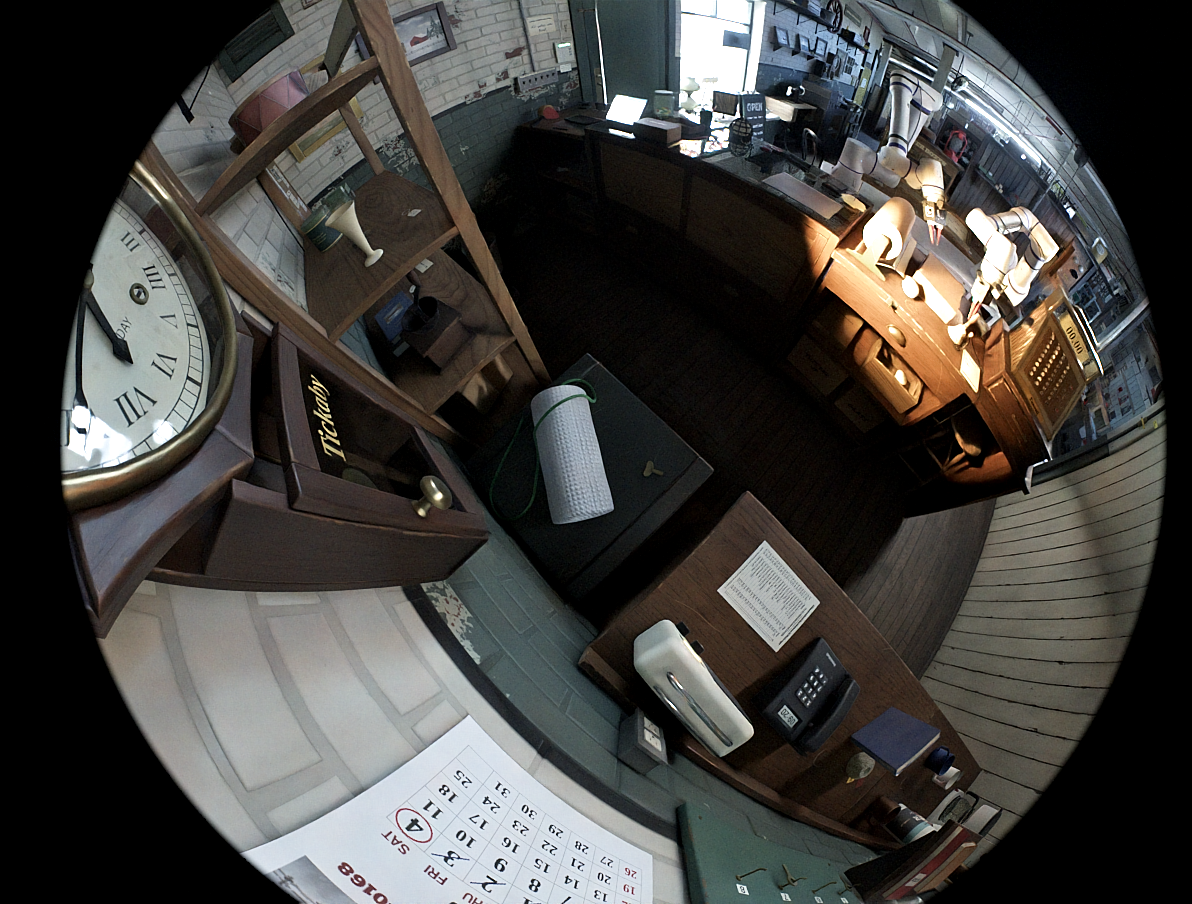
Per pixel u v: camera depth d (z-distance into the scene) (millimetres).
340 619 173
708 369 1708
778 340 1416
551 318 1885
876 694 432
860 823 250
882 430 1265
